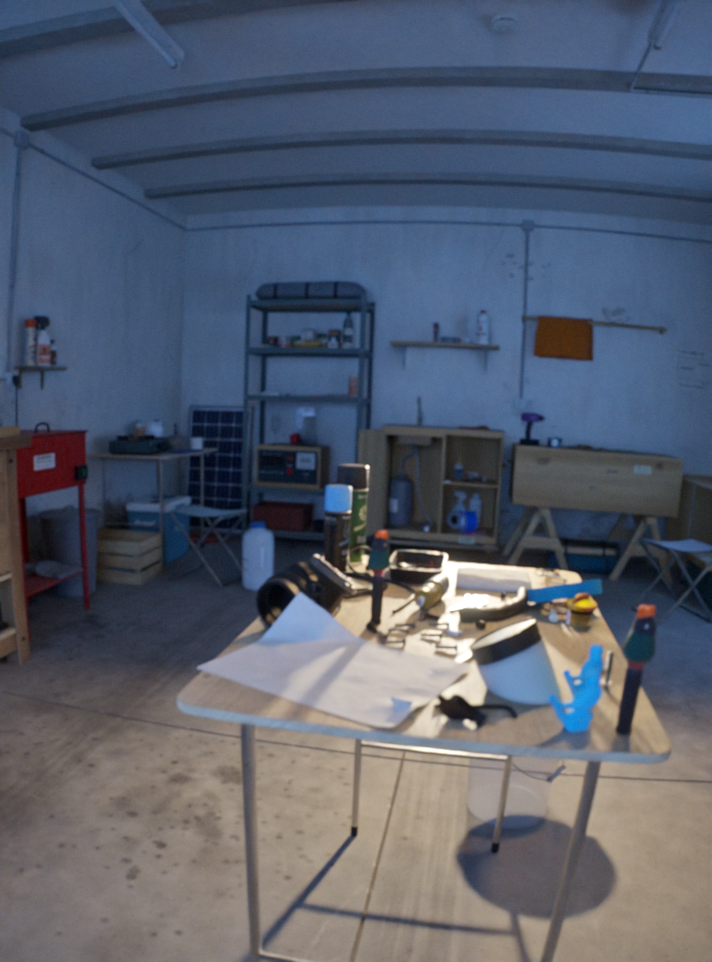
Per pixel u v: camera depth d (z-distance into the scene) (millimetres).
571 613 1026
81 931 1152
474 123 2988
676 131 2752
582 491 4111
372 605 1004
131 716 2112
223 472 5131
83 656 2586
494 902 1313
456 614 1072
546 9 1924
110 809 1588
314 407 4993
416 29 2130
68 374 3632
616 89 2355
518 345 4609
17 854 1358
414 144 3340
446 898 1330
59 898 1237
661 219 4190
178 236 4771
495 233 4469
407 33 2163
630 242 4288
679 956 1111
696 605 3606
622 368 4493
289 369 4970
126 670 2482
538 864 1440
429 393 4807
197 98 2672
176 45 2162
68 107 2747
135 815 1575
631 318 4405
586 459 4066
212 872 1385
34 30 2022
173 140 3290
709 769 1832
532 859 1459
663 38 1834
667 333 4372
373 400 4897
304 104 2859
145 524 4061
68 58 2289
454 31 2125
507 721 700
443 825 1604
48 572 2975
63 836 1452
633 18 1914
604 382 4540
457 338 4684
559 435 4683
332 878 1391
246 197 4423
